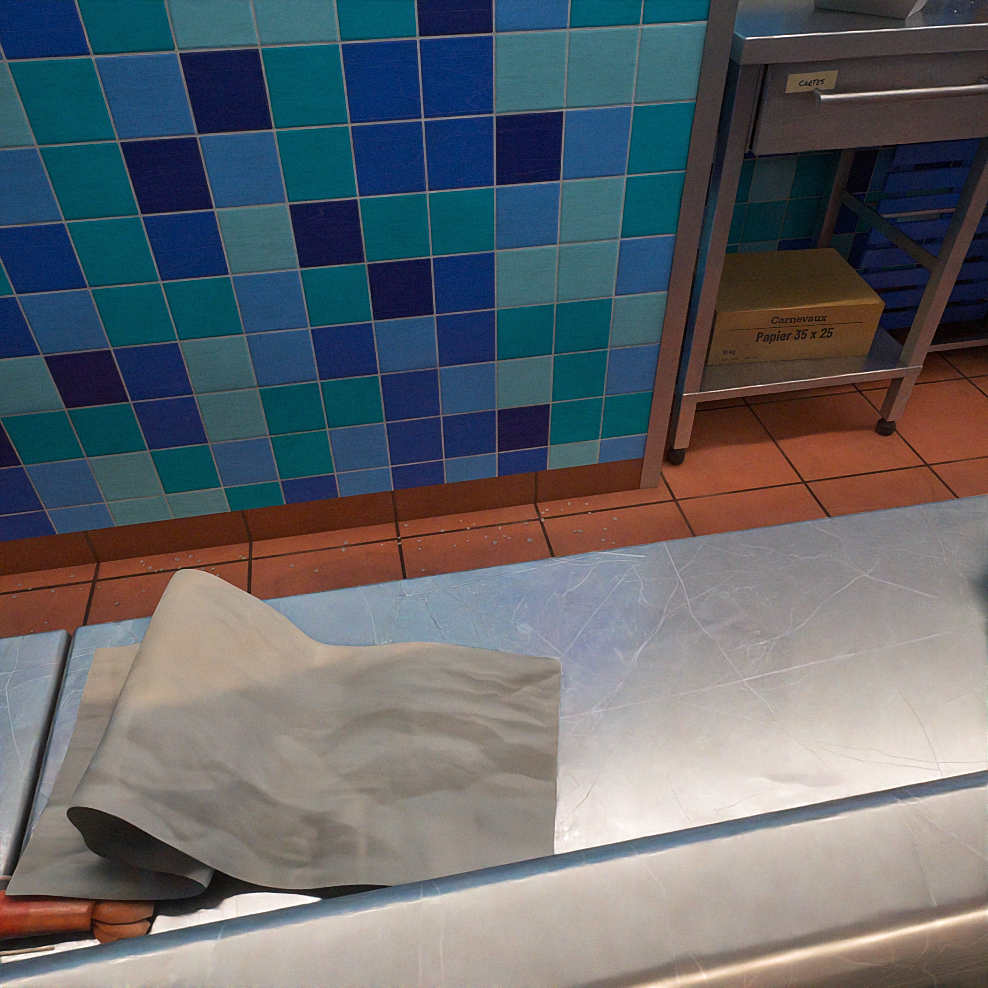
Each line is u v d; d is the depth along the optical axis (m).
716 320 1.747
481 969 0.093
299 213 1.272
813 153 2.002
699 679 0.353
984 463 1.865
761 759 0.324
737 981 0.094
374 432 1.572
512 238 1.366
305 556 1.662
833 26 1.296
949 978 0.107
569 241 1.389
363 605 0.385
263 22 1.097
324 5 1.098
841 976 0.097
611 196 1.351
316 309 1.383
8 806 0.312
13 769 0.324
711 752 0.327
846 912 0.098
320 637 0.371
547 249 1.391
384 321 1.422
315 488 1.634
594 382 1.593
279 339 1.406
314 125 1.193
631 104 1.260
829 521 0.425
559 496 1.776
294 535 1.705
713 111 1.288
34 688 0.352
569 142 1.280
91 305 1.305
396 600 0.388
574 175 1.316
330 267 1.339
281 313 1.375
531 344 1.509
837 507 1.759
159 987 0.092
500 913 0.098
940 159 1.873
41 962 0.095
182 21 1.079
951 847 0.103
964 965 0.104
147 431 1.475
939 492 1.793
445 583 0.395
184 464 1.537
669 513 1.749
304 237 1.298
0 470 1.470
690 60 1.234
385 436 1.583
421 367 1.497
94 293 1.293
